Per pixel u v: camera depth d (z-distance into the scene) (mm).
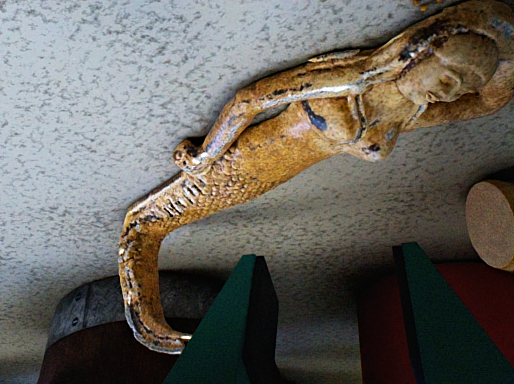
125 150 241
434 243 293
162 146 239
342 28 194
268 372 137
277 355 400
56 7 188
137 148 240
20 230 286
